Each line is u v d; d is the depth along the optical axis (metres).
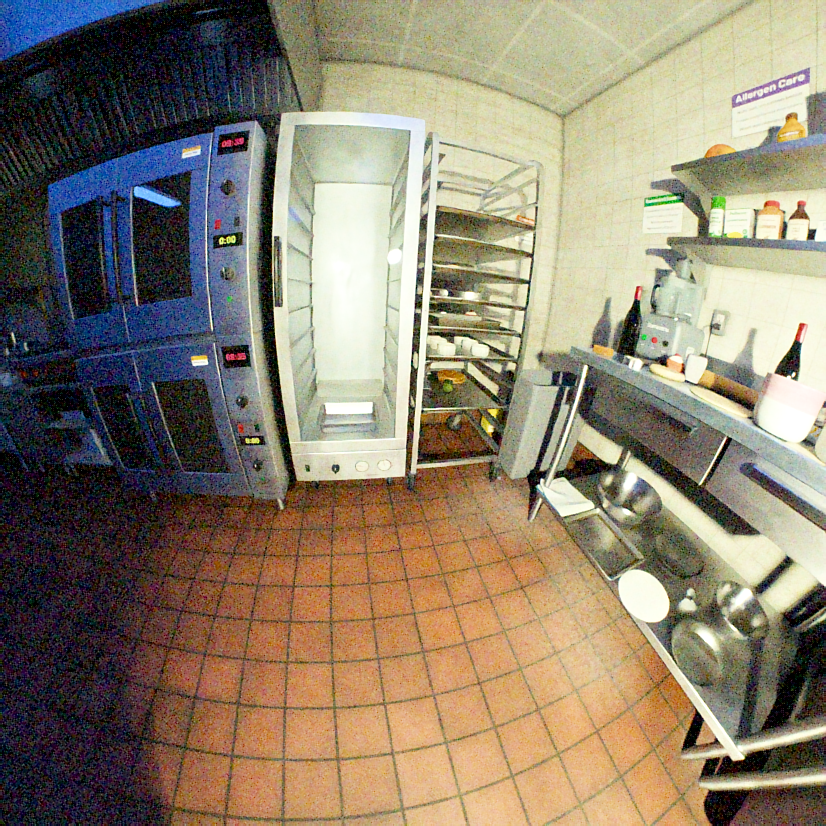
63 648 0.296
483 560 1.032
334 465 1.234
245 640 0.613
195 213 0.571
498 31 0.612
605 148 1.024
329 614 0.772
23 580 0.374
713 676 0.277
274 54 0.561
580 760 0.295
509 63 0.835
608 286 1.341
